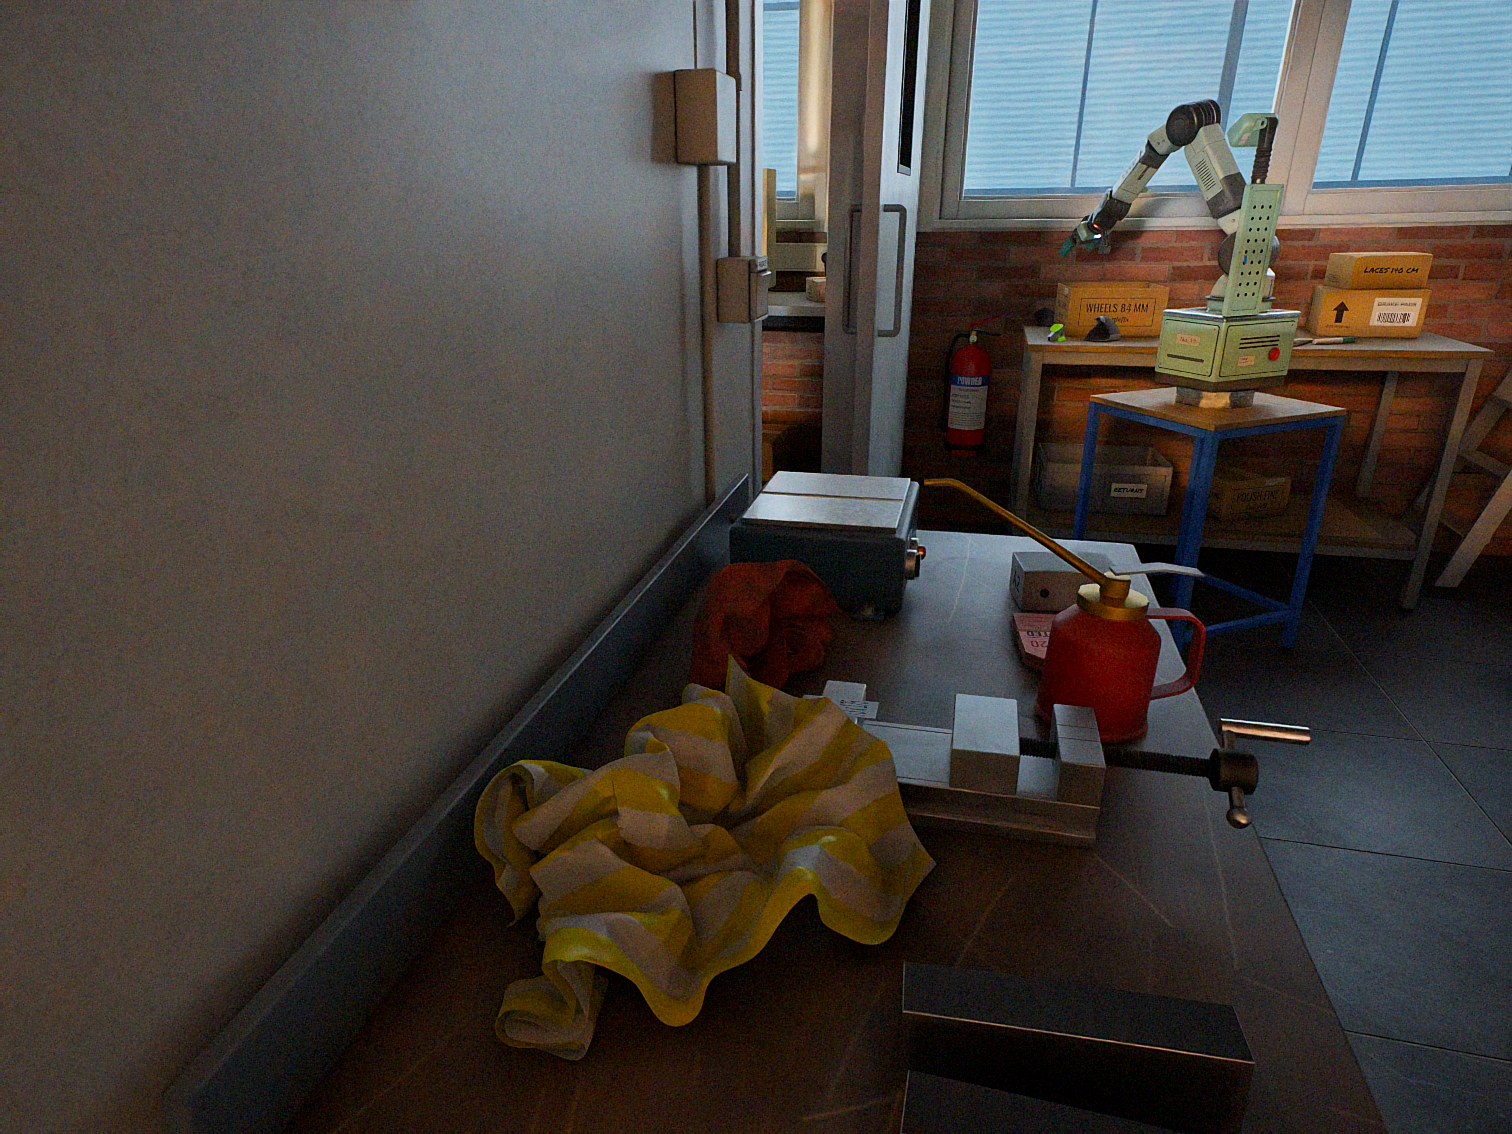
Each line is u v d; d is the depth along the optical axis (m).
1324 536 3.088
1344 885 1.866
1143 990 0.486
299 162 0.438
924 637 0.875
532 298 0.669
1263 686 2.617
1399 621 3.019
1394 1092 1.446
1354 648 2.839
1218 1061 0.401
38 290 0.325
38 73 0.321
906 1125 0.370
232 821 0.428
